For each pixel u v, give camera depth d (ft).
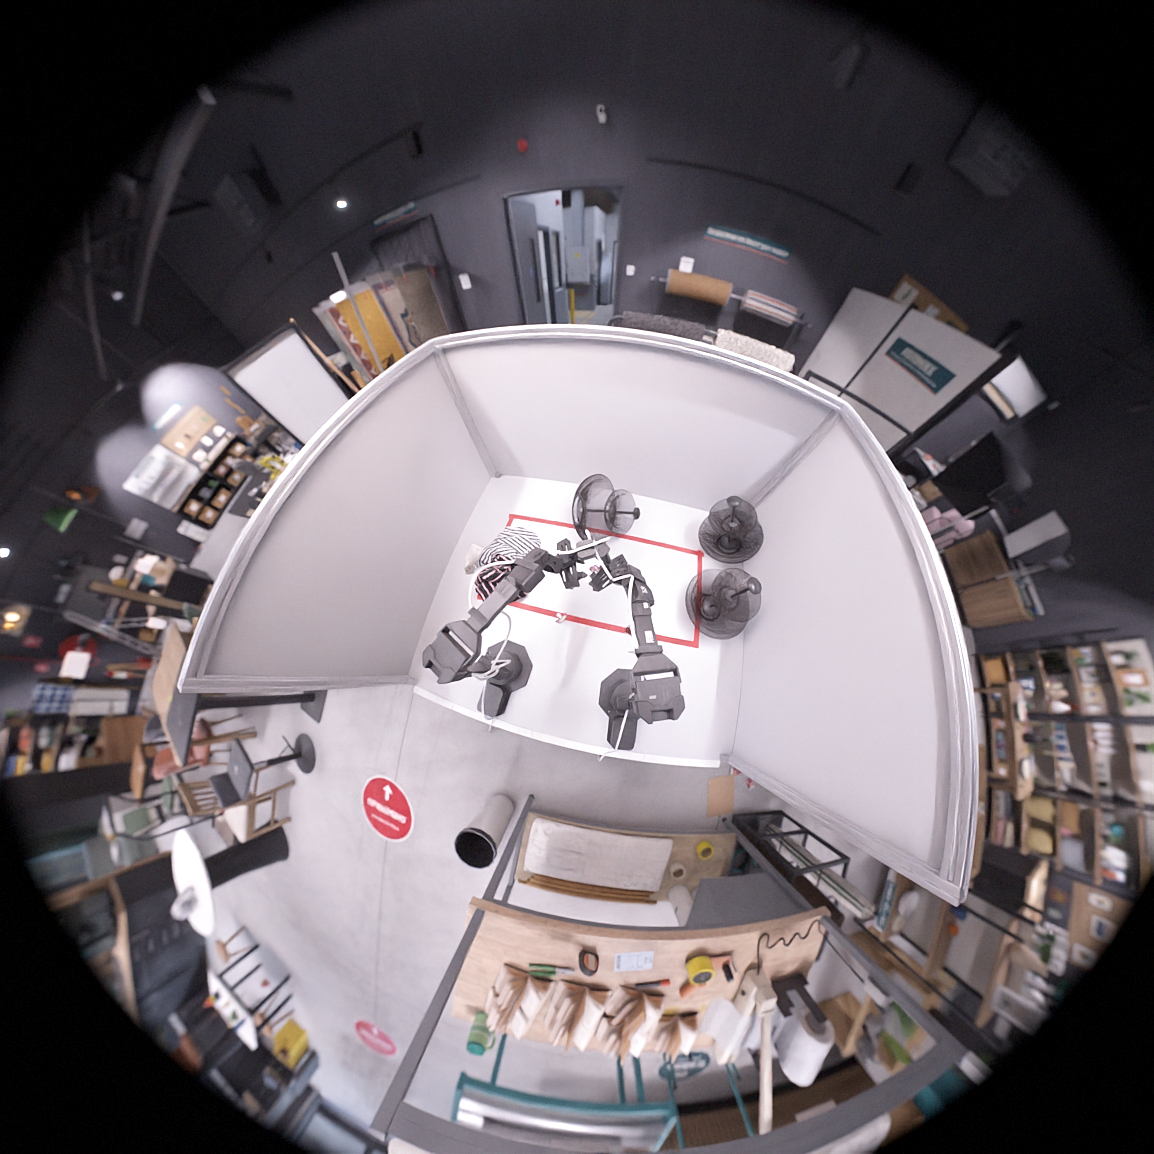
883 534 1.056
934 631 0.650
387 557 2.013
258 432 6.762
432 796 3.770
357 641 1.743
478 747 4.293
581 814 3.822
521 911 1.411
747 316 5.744
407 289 4.352
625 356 1.663
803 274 3.524
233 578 0.639
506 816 3.367
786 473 2.232
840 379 4.821
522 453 3.170
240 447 7.546
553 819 3.314
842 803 0.841
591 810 3.859
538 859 2.874
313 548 1.207
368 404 1.294
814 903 1.295
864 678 1.048
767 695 2.032
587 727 2.406
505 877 3.140
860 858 2.608
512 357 1.796
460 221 3.532
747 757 1.976
